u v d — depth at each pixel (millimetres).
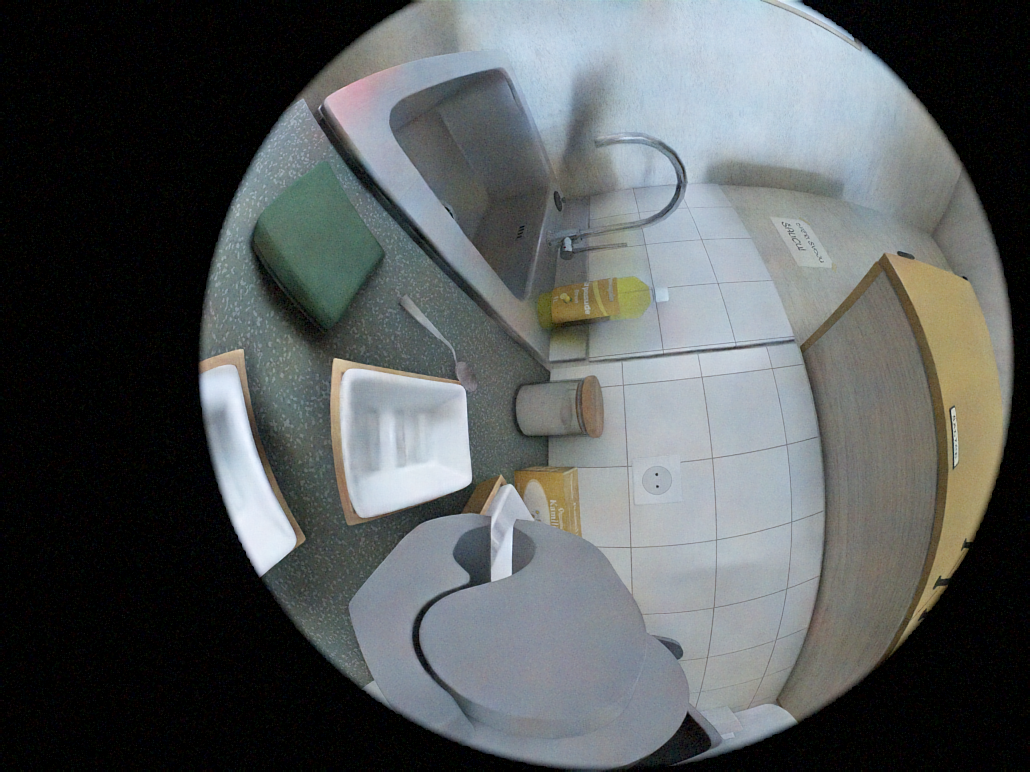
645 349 493
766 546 307
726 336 469
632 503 391
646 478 394
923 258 400
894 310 166
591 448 441
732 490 364
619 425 447
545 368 496
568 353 512
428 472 154
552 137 531
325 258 72
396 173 136
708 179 663
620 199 699
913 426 133
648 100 425
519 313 405
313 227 57
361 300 128
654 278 553
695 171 641
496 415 311
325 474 79
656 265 567
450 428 181
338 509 80
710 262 543
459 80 180
